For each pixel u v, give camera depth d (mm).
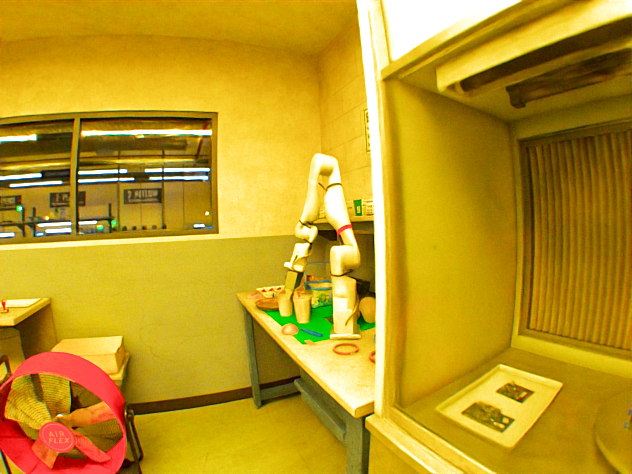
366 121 1709
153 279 1737
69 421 904
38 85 1324
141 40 1635
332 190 1191
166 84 1742
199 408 1821
